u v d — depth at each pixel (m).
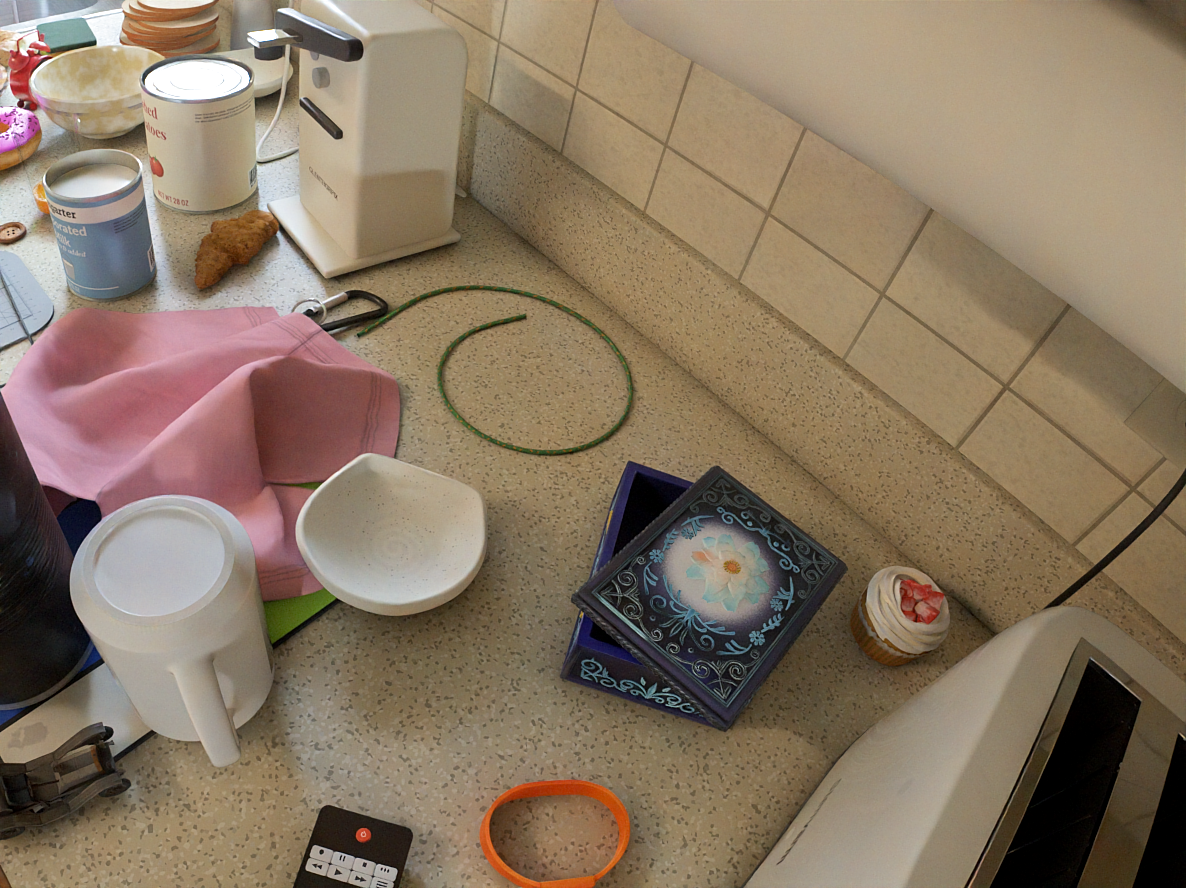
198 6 0.818
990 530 0.537
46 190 0.520
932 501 0.564
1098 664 0.321
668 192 0.639
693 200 0.624
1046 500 0.511
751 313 0.614
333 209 0.667
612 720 0.461
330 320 0.636
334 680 0.438
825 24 0.251
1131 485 0.461
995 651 0.339
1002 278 0.472
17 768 0.348
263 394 0.526
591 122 0.664
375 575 0.473
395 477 0.511
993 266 0.474
